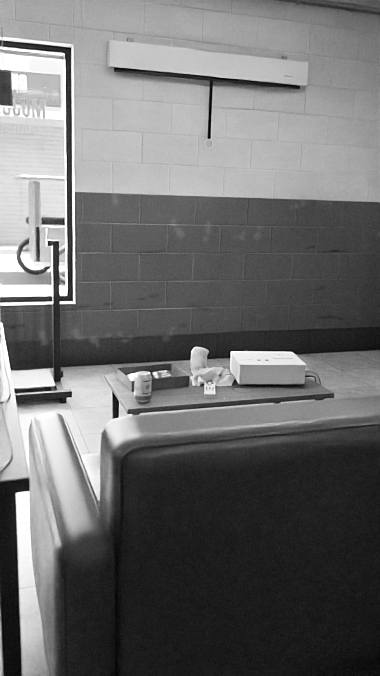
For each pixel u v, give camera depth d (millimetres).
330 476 1298
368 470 1324
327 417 1316
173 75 4080
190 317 4580
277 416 1310
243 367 2662
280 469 1253
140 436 1185
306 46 4389
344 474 1308
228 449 1212
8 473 1096
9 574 1137
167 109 4184
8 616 1155
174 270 4458
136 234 4312
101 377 4156
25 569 2054
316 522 1305
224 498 1225
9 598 1148
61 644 1208
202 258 4505
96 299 4326
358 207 4815
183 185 4337
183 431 1212
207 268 4535
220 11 4148
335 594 1370
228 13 4168
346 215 4797
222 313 4655
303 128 4523
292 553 1307
